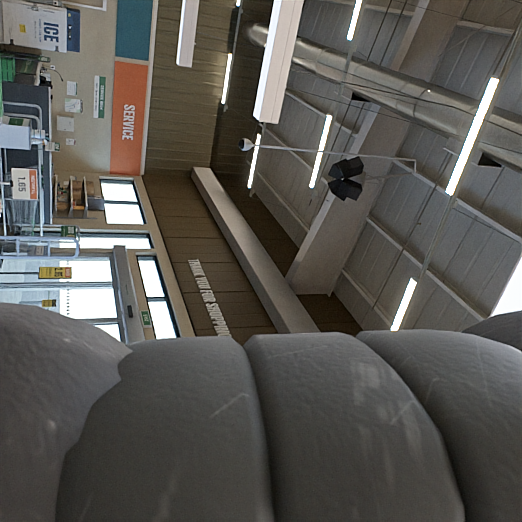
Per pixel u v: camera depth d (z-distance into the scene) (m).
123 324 7.331
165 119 12.095
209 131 12.611
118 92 11.361
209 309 7.913
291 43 2.677
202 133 12.564
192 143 12.603
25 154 8.613
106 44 10.807
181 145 12.568
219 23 11.368
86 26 10.512
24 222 9.221
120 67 11.104
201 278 8.667
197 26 11.228
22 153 8.589
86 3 10.300
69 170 11.947
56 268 5.102
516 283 1.205
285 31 2.634
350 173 6.942
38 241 8.611
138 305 7.716
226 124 12.657
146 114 11.851
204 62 11.679
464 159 4.785
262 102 2.796
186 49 4.500
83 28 10.514
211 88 12.070
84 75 10.984
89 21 10.483
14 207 8.719
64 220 9.710
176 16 11.012
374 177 7.265
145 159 12.435
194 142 12.616
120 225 9.969
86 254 8.810
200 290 8.324
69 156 11.778
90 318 7.168
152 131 12.154
